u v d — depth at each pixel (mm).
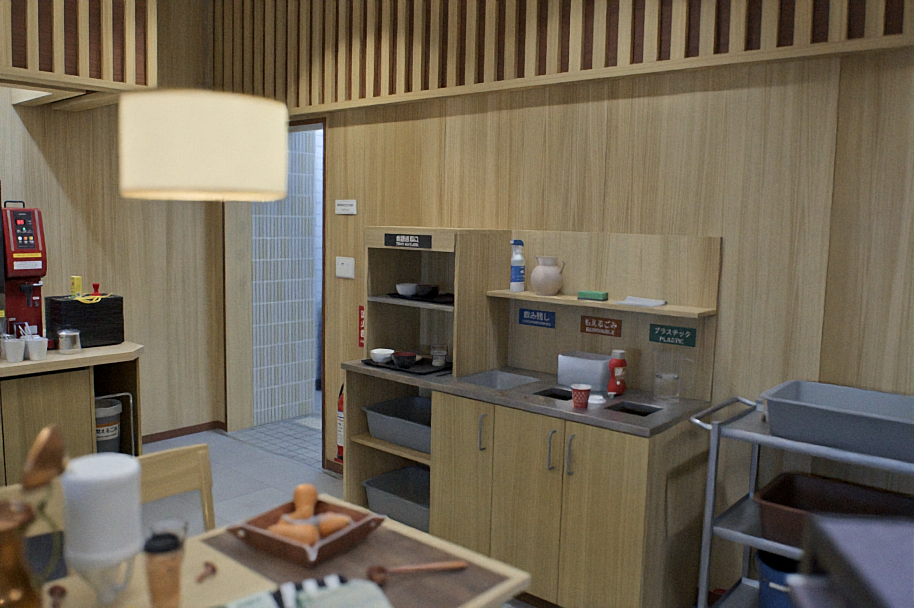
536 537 2846
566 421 2720
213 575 1668
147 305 4836
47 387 3441
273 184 1359
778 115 2673
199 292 5119
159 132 1252
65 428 3522
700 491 2915
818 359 2643
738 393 2845
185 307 5048
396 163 3960
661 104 2966
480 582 1671
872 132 2474
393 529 1950
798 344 2686
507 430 2902
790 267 2686
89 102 4004
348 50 4080
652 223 3030
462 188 3675
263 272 5333
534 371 3425
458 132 3666
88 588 1584
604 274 3169
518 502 2891
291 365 5600
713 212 2860
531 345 3445
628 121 3066
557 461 2758
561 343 3336
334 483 4283
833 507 2550
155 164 1260
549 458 2737
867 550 1108
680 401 2900
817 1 2517
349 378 3556
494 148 3529
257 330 5338
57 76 3335
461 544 3104
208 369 5227
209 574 1672
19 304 3669
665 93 2951
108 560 1466
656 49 2889
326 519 1801
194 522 3673
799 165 2639
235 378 5231
